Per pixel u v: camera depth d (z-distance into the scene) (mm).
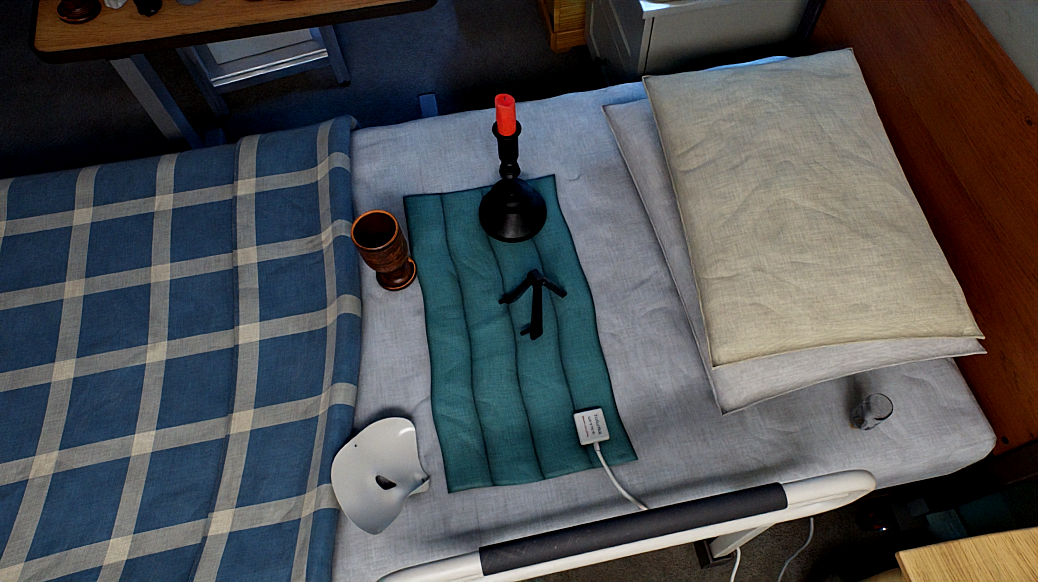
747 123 1164
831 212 1070
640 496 1104
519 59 2355
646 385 1189
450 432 1154
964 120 1140
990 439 1144
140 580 1051
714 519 819
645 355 1215
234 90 2313
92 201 1388
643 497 1104
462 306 1266
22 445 1160
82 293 1293
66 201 1387
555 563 934
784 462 1125
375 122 2237
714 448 1139
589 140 1453
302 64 2180
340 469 1079
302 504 1091
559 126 1468
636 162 1319
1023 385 1128
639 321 1247
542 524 1088
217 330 1251
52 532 1094
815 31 1518
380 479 1125
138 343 1242
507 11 2465
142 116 2266
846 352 1117
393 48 2391
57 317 1270
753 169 1118
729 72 1248
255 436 1149
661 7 1537
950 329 1015
